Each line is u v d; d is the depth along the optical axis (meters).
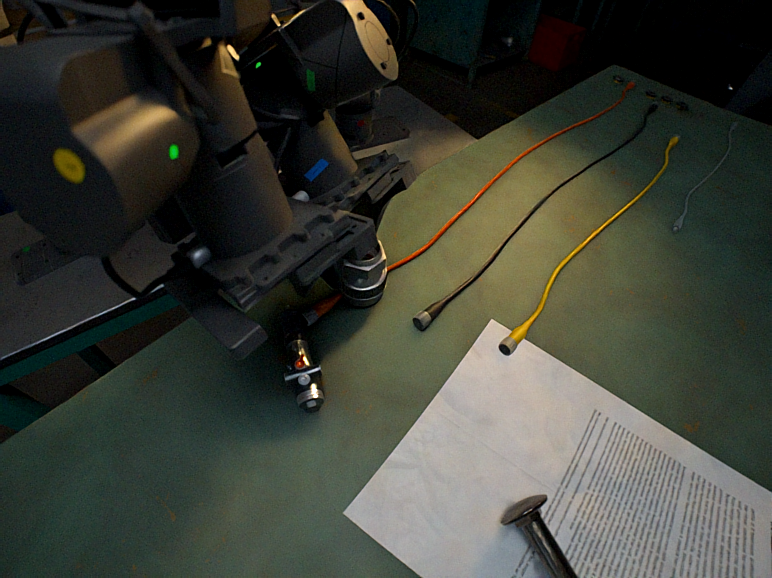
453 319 0.409
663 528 0.277
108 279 0.483
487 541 0.276
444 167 0.576
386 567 0.266
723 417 0.337
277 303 0.417
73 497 0.283
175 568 0.258
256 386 0.357
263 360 0.374
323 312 0.401
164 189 0.141
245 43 0.257
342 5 0.219
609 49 2.902
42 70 0.094
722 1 4.017
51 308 0.450
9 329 0.428
